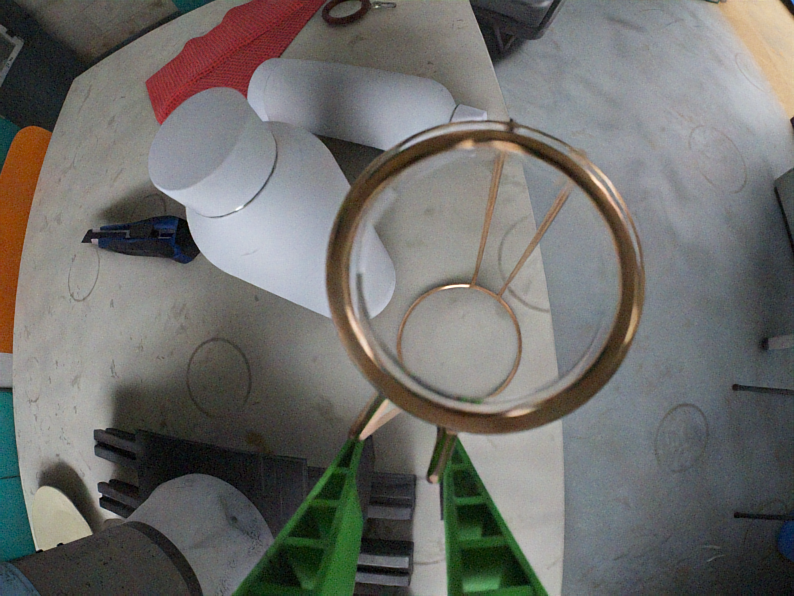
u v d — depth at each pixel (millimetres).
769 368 818
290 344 318
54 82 1253
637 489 856
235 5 429
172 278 352
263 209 127
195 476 264
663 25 1081
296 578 73
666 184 985
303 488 259
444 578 262
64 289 386
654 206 983
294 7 387
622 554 822
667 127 1013
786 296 837
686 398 873
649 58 1066
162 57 435
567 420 933
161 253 332
